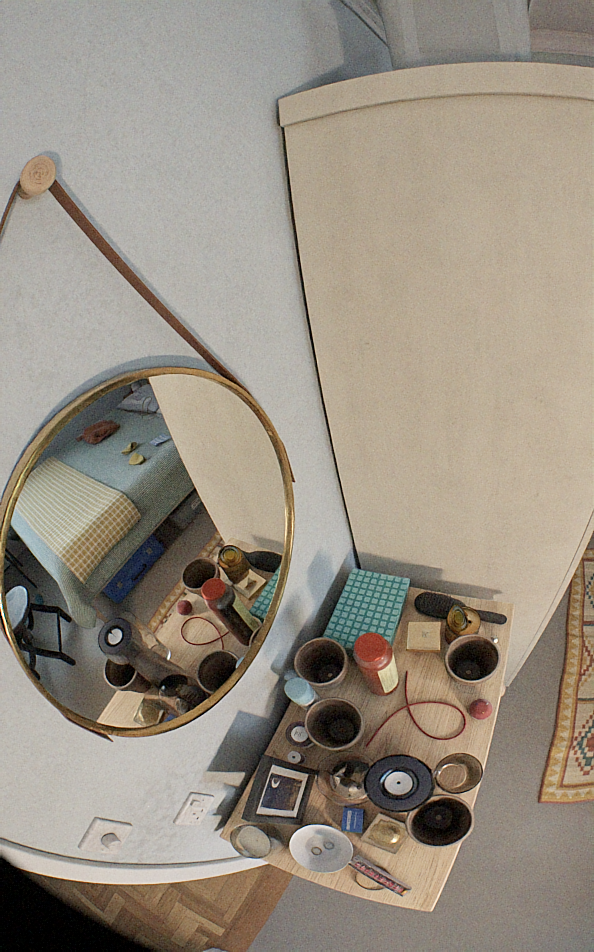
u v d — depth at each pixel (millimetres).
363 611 758
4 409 179
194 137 312
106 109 190
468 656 675
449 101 366
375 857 297
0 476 175
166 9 170
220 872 242
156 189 290
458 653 661
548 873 439
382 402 661
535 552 747
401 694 629
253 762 485
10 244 156
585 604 1602
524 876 457
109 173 228
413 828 324
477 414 614
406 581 823
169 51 216
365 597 791
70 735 169
